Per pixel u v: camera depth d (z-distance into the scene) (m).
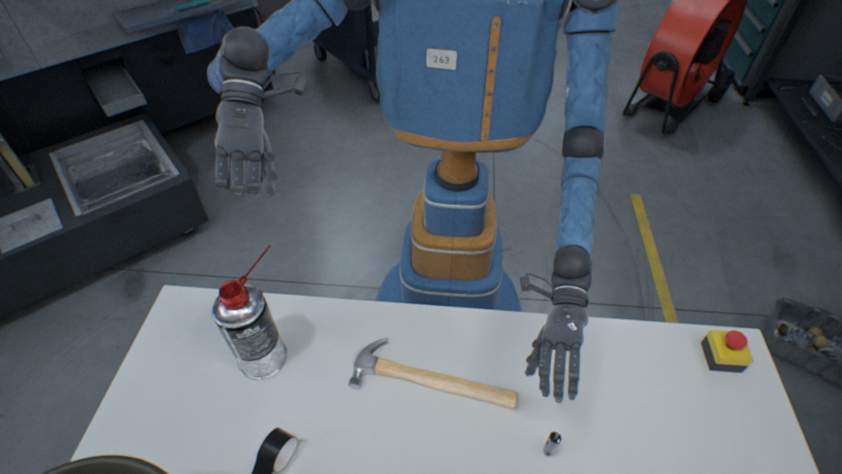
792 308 1.991
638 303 2.114
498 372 1.036
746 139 2.894
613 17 1.012
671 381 1.024
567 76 1.076
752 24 3.035
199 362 1.046
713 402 0.994
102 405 0.981
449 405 0.988
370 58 2.869
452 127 1.175
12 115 2.162
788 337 1.937
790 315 2.013
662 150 2.818
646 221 2.439
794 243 2.349
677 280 2.197
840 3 2.738
